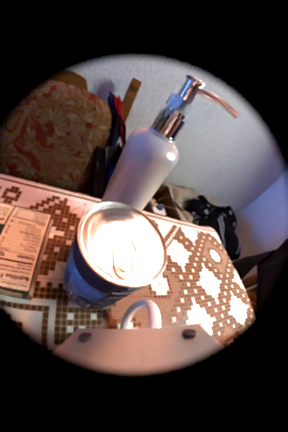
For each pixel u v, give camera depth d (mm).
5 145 411
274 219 973
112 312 179
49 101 363
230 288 316
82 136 452
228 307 275
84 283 117
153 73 477
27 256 145
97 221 128
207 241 404
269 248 966
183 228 383
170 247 315
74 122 418
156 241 145
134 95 456
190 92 106
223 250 418
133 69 460
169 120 119
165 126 123
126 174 147
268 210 1030
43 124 402
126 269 108
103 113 426
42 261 180
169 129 124
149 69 464
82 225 117
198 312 235
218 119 633
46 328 135
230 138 713
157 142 126
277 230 936
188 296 251
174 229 369
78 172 537
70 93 369
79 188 587
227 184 973
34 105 357
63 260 195
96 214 132
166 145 129
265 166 877
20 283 126
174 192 821
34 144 436
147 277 113
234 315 265
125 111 481
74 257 117
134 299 205
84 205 275
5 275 123
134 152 133
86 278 109
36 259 148
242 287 334
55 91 351
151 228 155
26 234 157
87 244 108
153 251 135
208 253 369
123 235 132
